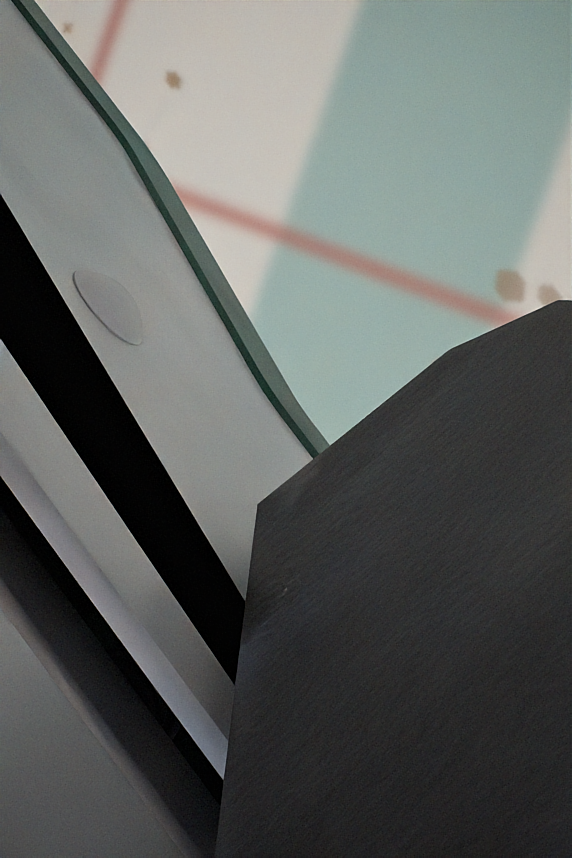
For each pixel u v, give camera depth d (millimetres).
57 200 102
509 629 61
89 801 66
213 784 108
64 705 69
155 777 80
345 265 249
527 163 241
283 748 66
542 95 240
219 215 254
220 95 253
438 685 61
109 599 78
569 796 50
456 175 244
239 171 253
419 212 246
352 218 248
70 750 67
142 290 103
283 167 251
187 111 255
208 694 78
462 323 244
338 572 76
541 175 241
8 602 81
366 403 248
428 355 246
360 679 66
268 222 252
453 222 244
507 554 66
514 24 241
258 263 252
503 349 83
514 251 242
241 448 99
